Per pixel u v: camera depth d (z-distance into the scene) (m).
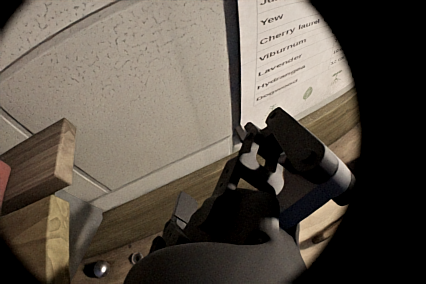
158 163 0.272
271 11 0.149
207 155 0.300
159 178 0.304
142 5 0.123
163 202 0.320
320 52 0.204
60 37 0.121
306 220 0.312
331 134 0.378
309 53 0.200
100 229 0.326
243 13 0.144
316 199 0.051
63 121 0.158
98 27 0.125
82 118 0.176
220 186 0.088
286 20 0.159
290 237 0.053
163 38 0.146
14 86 0.132
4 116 0.145
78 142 0.195
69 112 0.166
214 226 0.072
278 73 0.209
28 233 0.092
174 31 0.144
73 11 0.112
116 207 0.317
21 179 0.125
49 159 0.128
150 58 0.155
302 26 0.169
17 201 0.123
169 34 0.145
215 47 0.166
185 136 0.246
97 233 0.336
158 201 0.311
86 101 0.164
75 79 0.147
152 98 0.185
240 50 0.171
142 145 0.232
